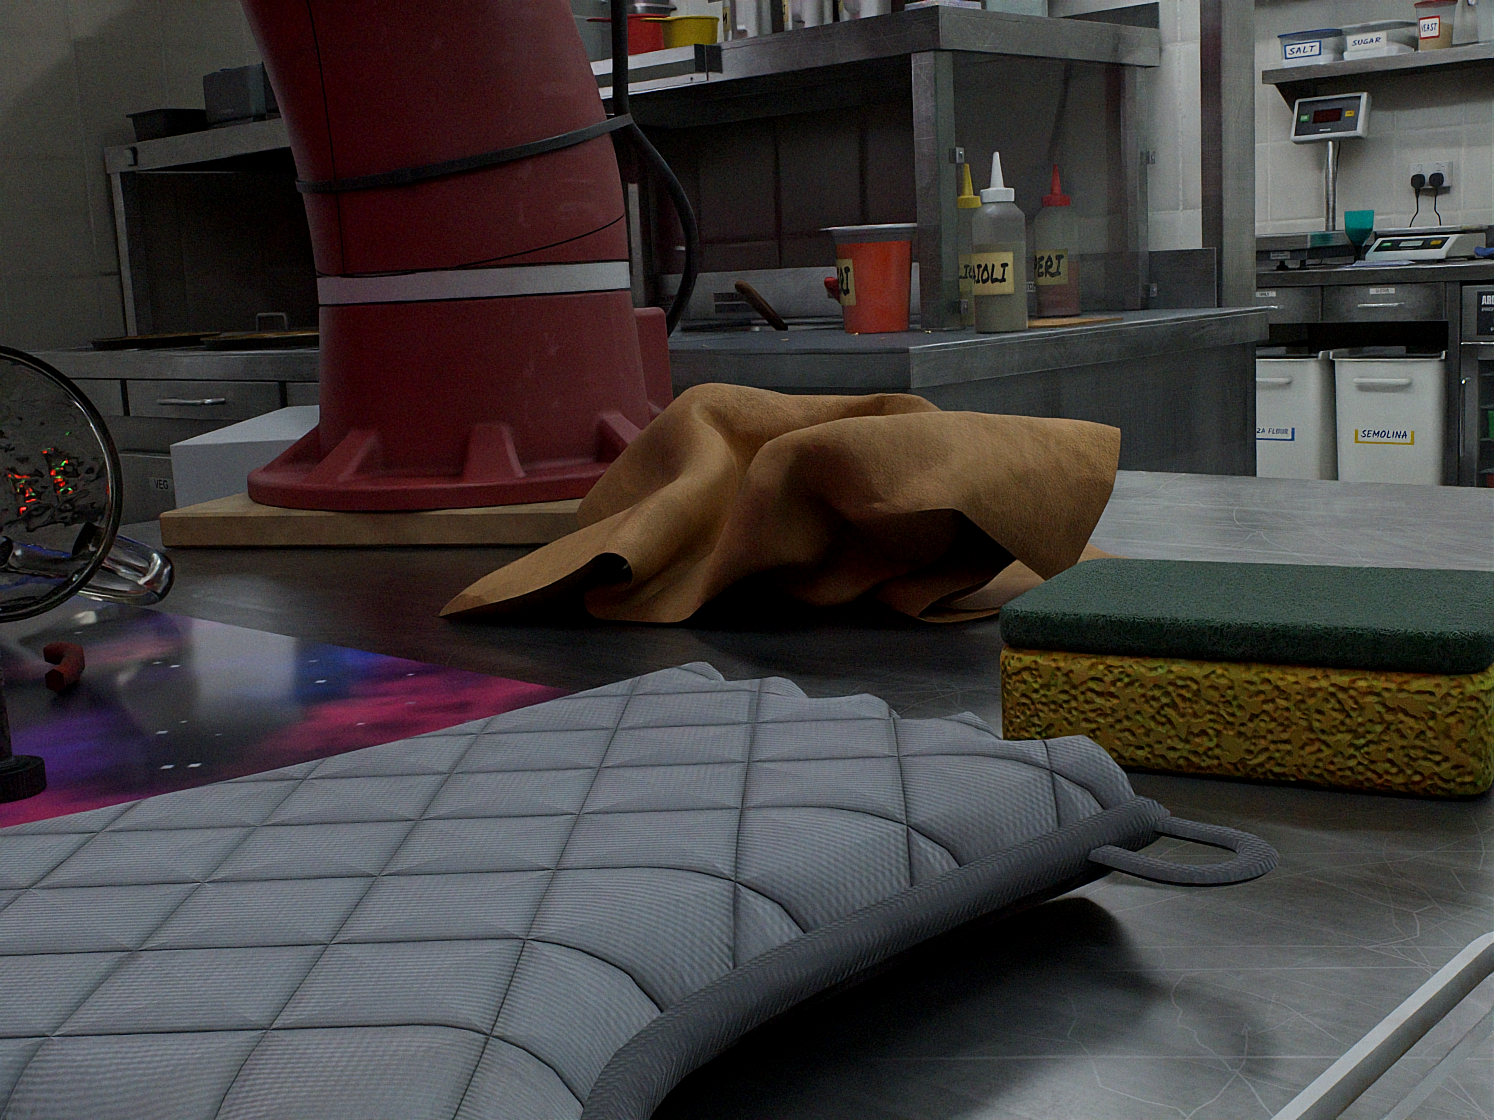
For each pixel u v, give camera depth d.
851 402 0.581
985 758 0.273
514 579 0.532
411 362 0.720
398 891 0.226
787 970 0.222
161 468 3.227
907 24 2.326
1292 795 0.333
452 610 0.538
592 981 0.204
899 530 0.488
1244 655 0.337
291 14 0.709
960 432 0.497
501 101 0.713
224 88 3.670
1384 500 0.690
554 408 0.729
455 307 0.716
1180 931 0.271
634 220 3.470
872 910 0.238
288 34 0.714
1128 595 0.367
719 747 0.285
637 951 0.212
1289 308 5.029
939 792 0.261
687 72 2.598
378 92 0.709
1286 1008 0.242
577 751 0.287
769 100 3.229
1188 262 2.701
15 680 0.490
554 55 0.729
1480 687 0.321
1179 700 0.345
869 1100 0.222
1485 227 5.169
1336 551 0.585
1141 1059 0.229
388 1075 0.174
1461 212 5.336
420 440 0.722
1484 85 5.234
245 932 0.214
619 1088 0.191
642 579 0.515
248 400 3.006
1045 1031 0.239
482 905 0.219
